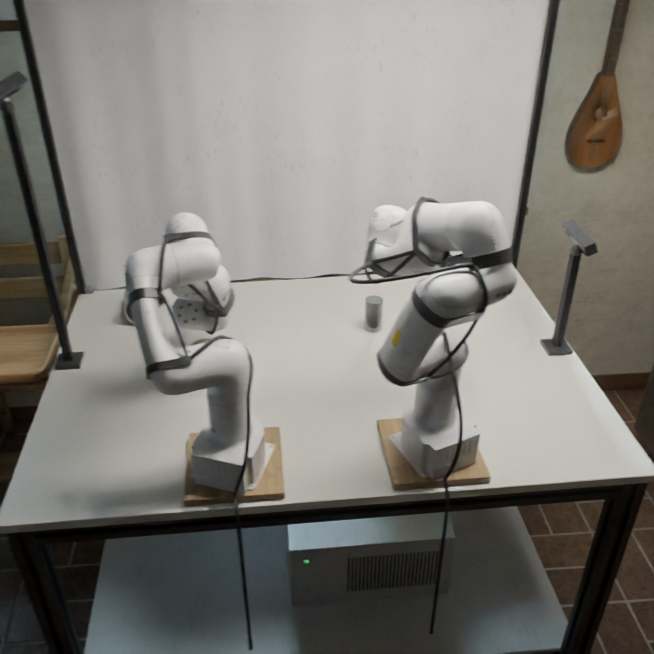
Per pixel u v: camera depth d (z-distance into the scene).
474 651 1.771
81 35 1.662
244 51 1.716
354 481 1.371
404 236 1.199
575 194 2.518
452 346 1.256
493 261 1.083
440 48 1.742
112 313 1.906
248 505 1.324
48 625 1.475
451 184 1.949
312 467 1.405
